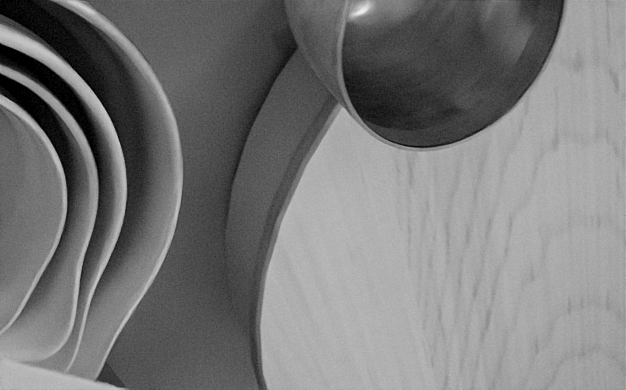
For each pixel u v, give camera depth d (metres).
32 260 0.227
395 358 0.321
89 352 0.248
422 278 0.309
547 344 0.352
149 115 0.230
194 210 0.320
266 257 0.281
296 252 0.283
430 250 0.306
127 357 0.335
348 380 0.316
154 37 0.287
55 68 0.205
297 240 0.281
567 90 0.300
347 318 0.303
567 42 0.291
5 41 0.198
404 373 0.326
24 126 0.222
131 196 0.248
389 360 0.320
